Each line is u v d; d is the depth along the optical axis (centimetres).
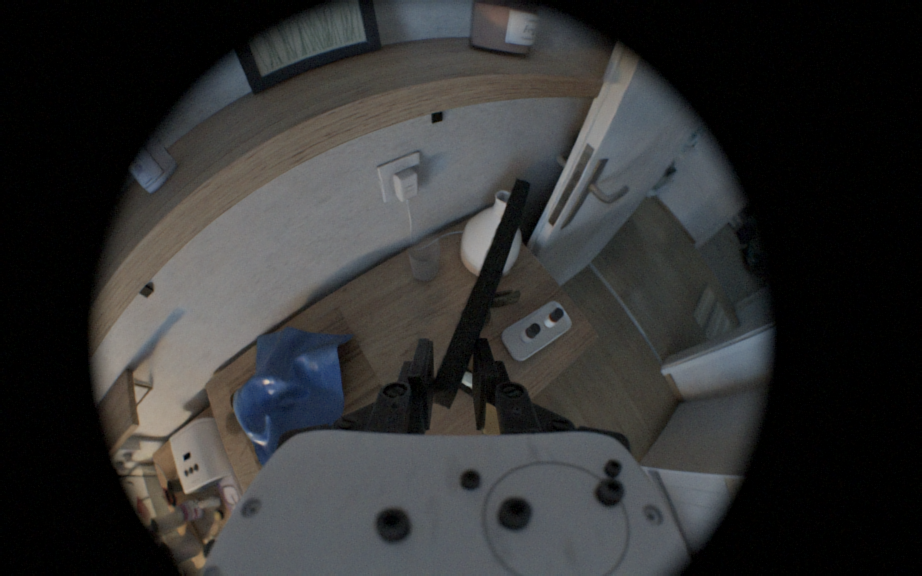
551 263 85.0
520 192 15.6
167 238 10.1
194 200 10.0
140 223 9.3
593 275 157.3
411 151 38.1
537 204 81.6
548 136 50.9
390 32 17.6
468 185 54.4
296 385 45.6
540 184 70.5
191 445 44.5
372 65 14.7
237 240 31.7
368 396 48.8
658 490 102.1
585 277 156.6
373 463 5.2
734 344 73.8
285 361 47.6
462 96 14.7
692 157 125.7
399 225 53.8
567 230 63.3
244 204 27.9
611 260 162.3
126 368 27.6
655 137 38.9
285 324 53.8
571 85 16.8
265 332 54.4
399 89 12.2
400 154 37.5
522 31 13.5
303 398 48.2
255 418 43.9
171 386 42.1
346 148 31.1
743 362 70.8
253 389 43.1
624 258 163.5
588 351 139.9
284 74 14.6
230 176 10.7
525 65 15.6
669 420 123.2
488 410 9.3
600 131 29.8
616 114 25.5
